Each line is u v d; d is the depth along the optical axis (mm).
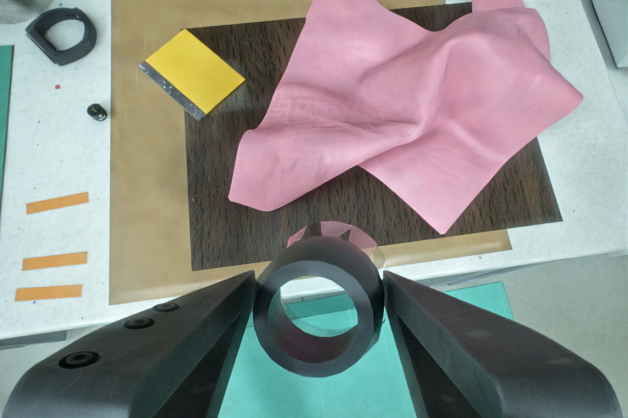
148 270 404
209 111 452
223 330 109
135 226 416
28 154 434
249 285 134
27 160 433
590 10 636
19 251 405
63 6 489
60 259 404
